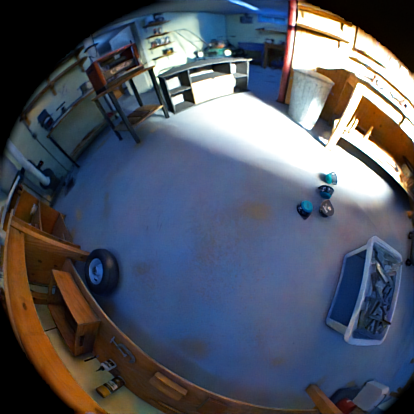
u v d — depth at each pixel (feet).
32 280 1.026
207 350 2.059
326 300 2.232
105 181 3.446
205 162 3.328
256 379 1.790
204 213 2.892
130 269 2.578
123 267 2.593
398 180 2.366
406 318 1.543
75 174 3.930
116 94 7.127
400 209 2.738
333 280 2.343
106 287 2.113
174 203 3.000
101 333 1.409
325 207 2.618
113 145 4.108
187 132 3.814
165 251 2.679
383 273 1.472
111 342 1.373
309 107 3.176
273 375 1.797
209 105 4.413
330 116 3.767
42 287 1.398
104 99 3.584
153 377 1.178
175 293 2.423
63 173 3.890
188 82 3.519
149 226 2.861
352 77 1.382
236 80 4.756
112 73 1.433
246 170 3.193
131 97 6.547
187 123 4.008
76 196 3.435
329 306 2.185
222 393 1.676
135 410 0.728
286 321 2.179
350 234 2.610
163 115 4.421
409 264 2.019
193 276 2.516
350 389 1.114
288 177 3.103
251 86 5.191
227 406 1.006
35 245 0.926
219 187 3.070
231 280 2.473
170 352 2.030
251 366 1.911
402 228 2.526
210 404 1.021
